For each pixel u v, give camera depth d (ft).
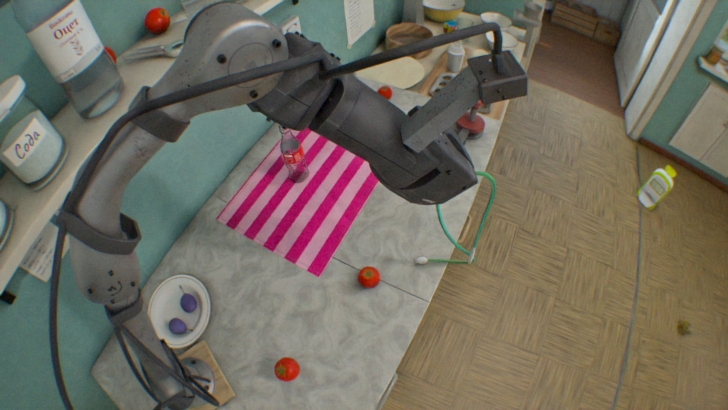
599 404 3.607
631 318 4.266
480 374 4.183
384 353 1.955
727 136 4.565
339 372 1.900
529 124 6.814
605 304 4.492
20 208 0.896
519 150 6.404
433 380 4.206
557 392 3.854
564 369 4.032
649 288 4.496
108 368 1.864
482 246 5.308
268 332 2.060
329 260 2.330
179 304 2.156
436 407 3.982
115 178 0.666
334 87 0.943
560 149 6.379
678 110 5.172
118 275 0.771
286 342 2.020
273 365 1.934
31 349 1.328
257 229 2.500
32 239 0.854
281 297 2.195
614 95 7.433
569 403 3.722
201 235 2.497
